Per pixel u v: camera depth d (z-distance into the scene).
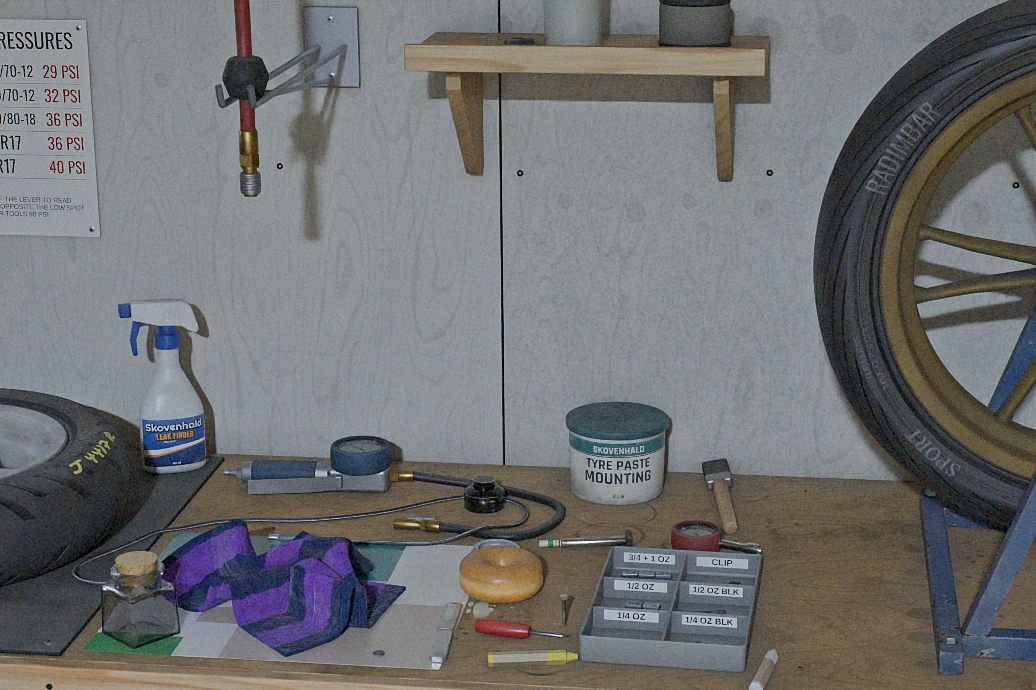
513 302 2.658
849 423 2.639
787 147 2.553
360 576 2.355
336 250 2.672
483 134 2.602
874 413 2.226
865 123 2.168
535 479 2.662
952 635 2.114
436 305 2.673
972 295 2.572
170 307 2.628
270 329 2.714
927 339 2.245
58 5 2.634
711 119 2.557
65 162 2.686
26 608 2.264
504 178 2.614
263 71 2.199
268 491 2.593
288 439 2.754
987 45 2.103
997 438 2.245
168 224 2.694
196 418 2.667
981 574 2.350
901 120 2.134
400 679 2.100
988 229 2.546
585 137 2.585
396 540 2.464
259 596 2.240
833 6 2.498
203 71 2.631
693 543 2.390
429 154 2.619
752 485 2.634
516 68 2.373
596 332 2.653
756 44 2.446
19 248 2.732
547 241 2.629
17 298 2.753
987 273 2.562
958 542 2.443
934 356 2.240
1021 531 2.093
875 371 2.210
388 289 2.676
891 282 2.189
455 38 2.515
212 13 2.608
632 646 2.119
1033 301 2.563
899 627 2.212
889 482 2.641
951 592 2.237
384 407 2.722
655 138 2.573
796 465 2.665
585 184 2.602
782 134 2.550
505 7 2.555
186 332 2.732
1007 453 2.225
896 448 2.237
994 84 2.119
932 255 2.565
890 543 2.442
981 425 2.245
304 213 2.664
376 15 2.580
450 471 2.694
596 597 2.232
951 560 2.390
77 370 2.769
